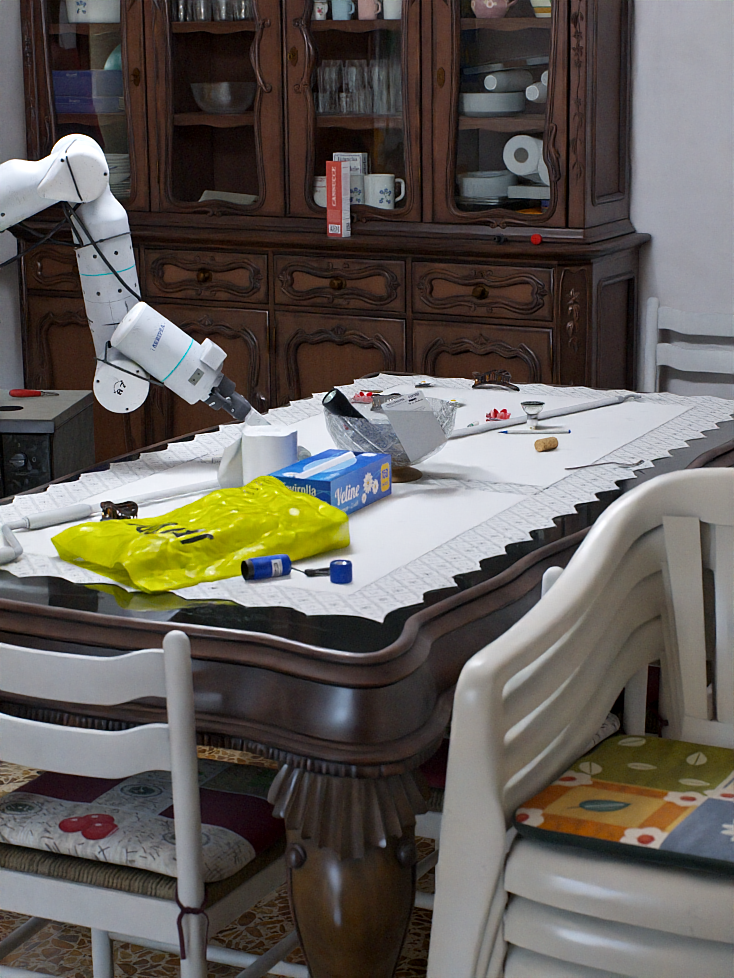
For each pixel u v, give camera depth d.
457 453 3.831
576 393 4.435
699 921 2.305
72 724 2.803
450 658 2.825
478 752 2.428
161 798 2.942
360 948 2.573
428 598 2.866
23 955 3.559
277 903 3.759
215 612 2.809
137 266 6.156
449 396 4.420
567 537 3.190
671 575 2.753
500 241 5.578
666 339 5.884
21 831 2.854
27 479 5.193
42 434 5.164
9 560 3.066
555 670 2.587
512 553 3.105
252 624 2.751
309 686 2.640
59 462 5.252
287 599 2.863
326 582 2.951
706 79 5.671
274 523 3.064
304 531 3.071
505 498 3.462
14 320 6.993
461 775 2.443
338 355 5.899
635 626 2.798
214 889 2.755
